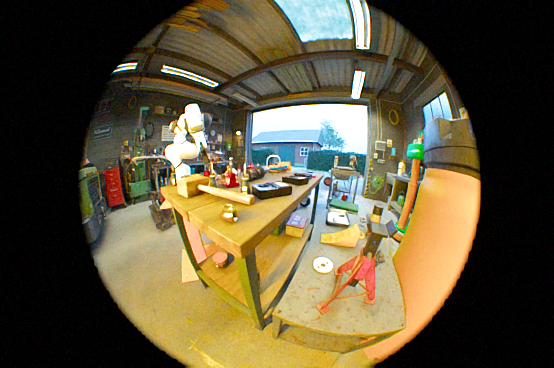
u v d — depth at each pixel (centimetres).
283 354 22.9
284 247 91.0
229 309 50.4
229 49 143.6
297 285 33.6
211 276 55.2
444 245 10.2
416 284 15.6
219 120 392.2
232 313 48.0
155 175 195.5
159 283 46.3
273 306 57.7
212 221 22.9
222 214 23.0
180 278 61.4
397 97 191.0
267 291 51.9
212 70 190.2
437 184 20.3
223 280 54.7
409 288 18.0
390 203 207.8
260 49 158.1
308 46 140.3
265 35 116.0
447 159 13.4
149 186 186.5
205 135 352.4
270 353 23.4
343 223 70.6
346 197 195.0
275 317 23.1
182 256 84.1
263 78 274.6
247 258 24.0
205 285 61.9
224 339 27.7
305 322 19.9
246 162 488.6
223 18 53.4
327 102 319.5
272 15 65.2
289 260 77.1
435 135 18.4
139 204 158.8
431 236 18.3
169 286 49.2
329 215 88.6
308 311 23.5
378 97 224.0
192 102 288.6
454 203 9.7
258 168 75.6
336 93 280.6
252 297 27.8
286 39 126.2
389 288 23.2
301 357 19.9
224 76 227.4
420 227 26.8
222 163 403.3
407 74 95.8
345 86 261.6
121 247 47.8
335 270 38.5
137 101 121.6
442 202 15.9
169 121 241.2
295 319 21.1
